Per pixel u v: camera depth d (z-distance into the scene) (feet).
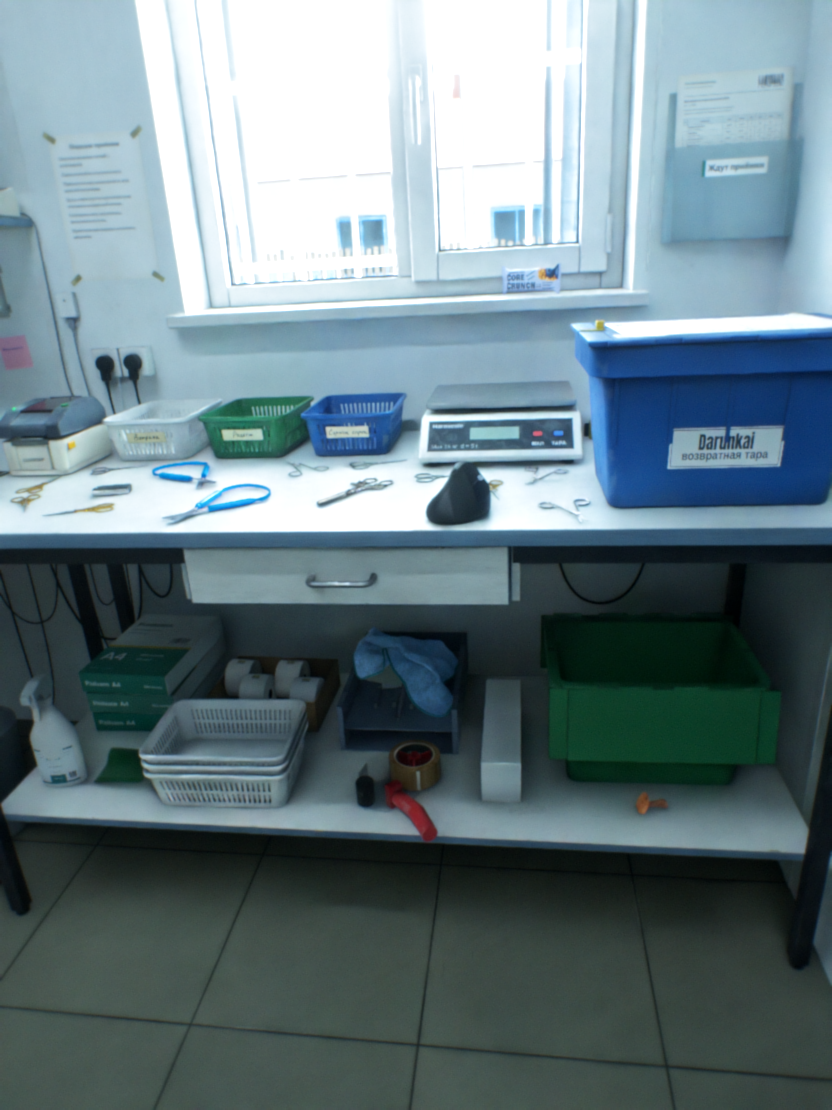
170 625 6.109
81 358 5.844
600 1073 3.842
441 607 6.254
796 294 4.741
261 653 6.653
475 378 5.515
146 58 5.009
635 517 3.516
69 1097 3.868
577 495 3.884
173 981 4.482
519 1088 3.794
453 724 5.053
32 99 5.185
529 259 5.551
